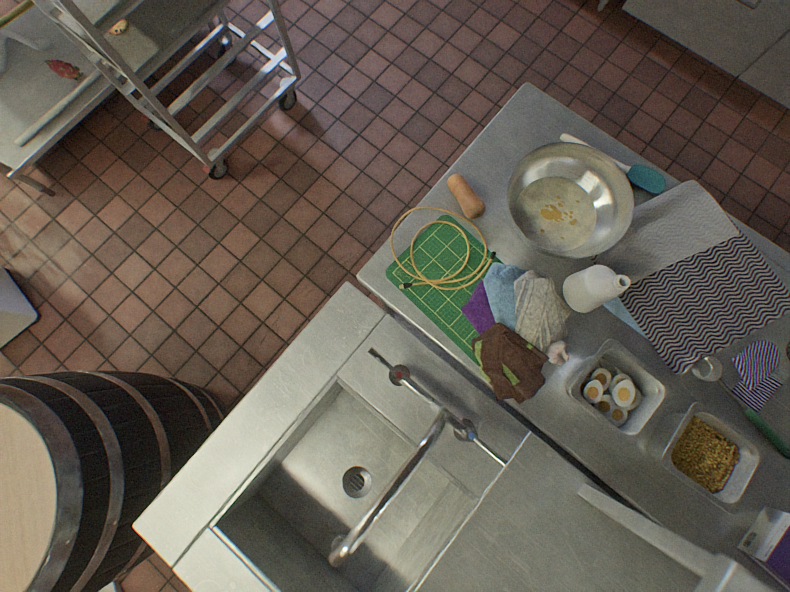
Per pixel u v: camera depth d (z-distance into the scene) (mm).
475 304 933
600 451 896
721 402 913
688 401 915
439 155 2057
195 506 889
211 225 2000
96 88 1904
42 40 1916
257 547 920
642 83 2124
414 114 2114
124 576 1671
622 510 716
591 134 1065
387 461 1154
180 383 1564
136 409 1164
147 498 1090
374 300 1901
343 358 952
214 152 1917
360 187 2028
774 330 945
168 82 1992
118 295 1932
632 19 2127
